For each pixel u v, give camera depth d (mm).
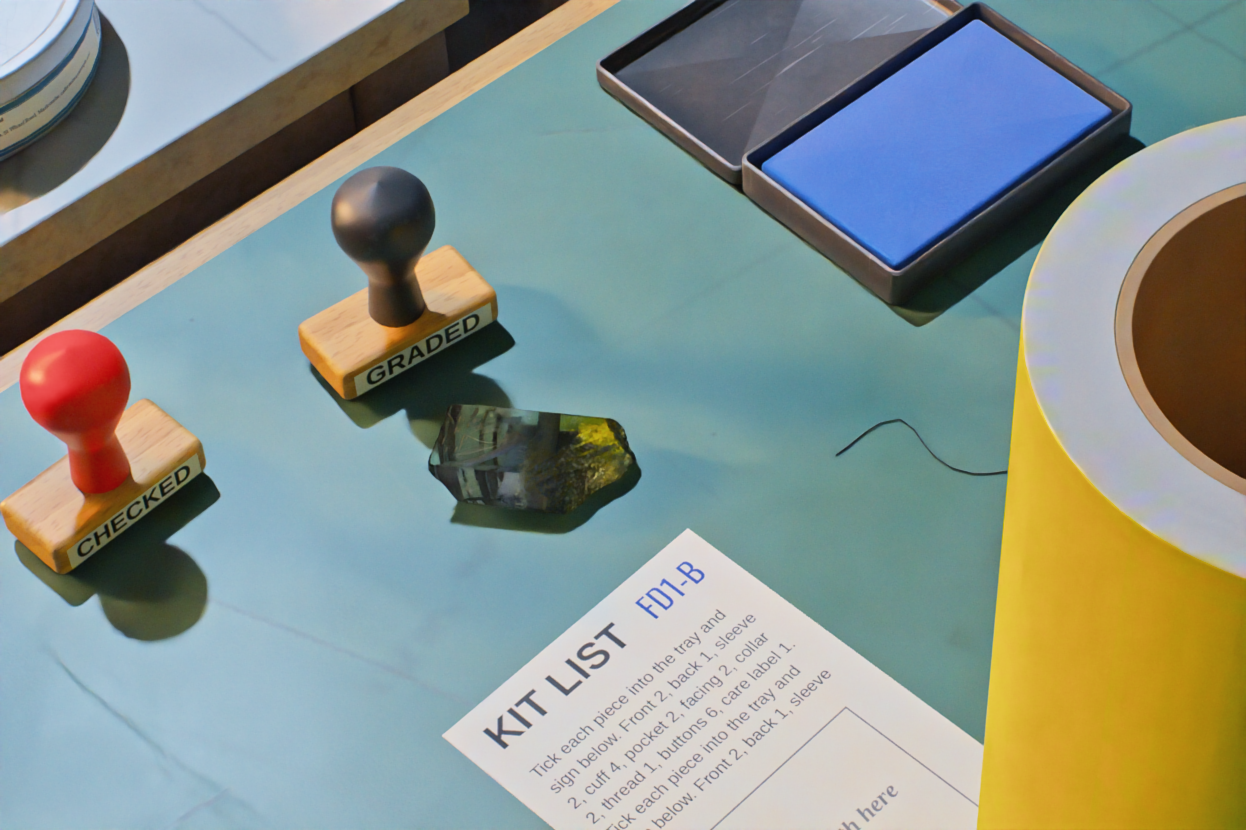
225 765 843
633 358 933
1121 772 554
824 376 926
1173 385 582
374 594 879
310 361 938
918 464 902
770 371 928
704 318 943
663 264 958
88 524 879
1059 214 965
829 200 954
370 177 890
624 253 962
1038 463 527
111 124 981
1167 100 996
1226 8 1024
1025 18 1024
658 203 975
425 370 934
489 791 834
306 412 925
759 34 1020
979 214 945
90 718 855
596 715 847
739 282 952
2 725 855
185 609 878
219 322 950
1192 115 991
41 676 865
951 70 989
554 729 845
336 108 1038
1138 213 546
